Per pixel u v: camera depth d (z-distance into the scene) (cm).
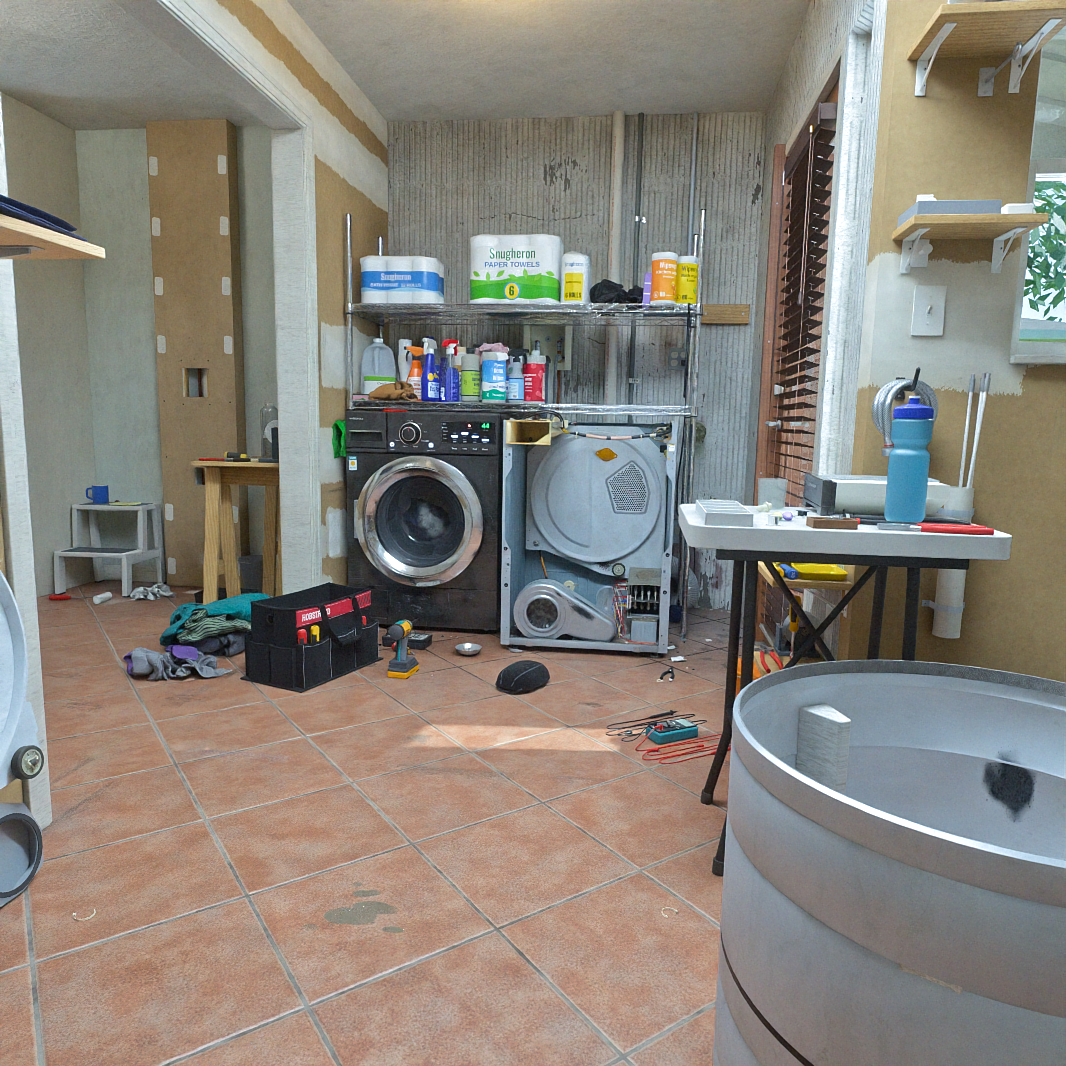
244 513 431.3
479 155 394.1
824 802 85.5
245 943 141.4
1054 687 124.9
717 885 162.3
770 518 154.4
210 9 235.7
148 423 436.2
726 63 326.3
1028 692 128.1
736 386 393.6
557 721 250.2
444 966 136.5
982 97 176.9
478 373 349.3
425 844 175.7
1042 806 128.2
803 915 89.2
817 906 87.1
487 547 344.1
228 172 401.5
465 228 399.8
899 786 137.8
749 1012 99.2
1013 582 190.3
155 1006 125.8
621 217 385.5
